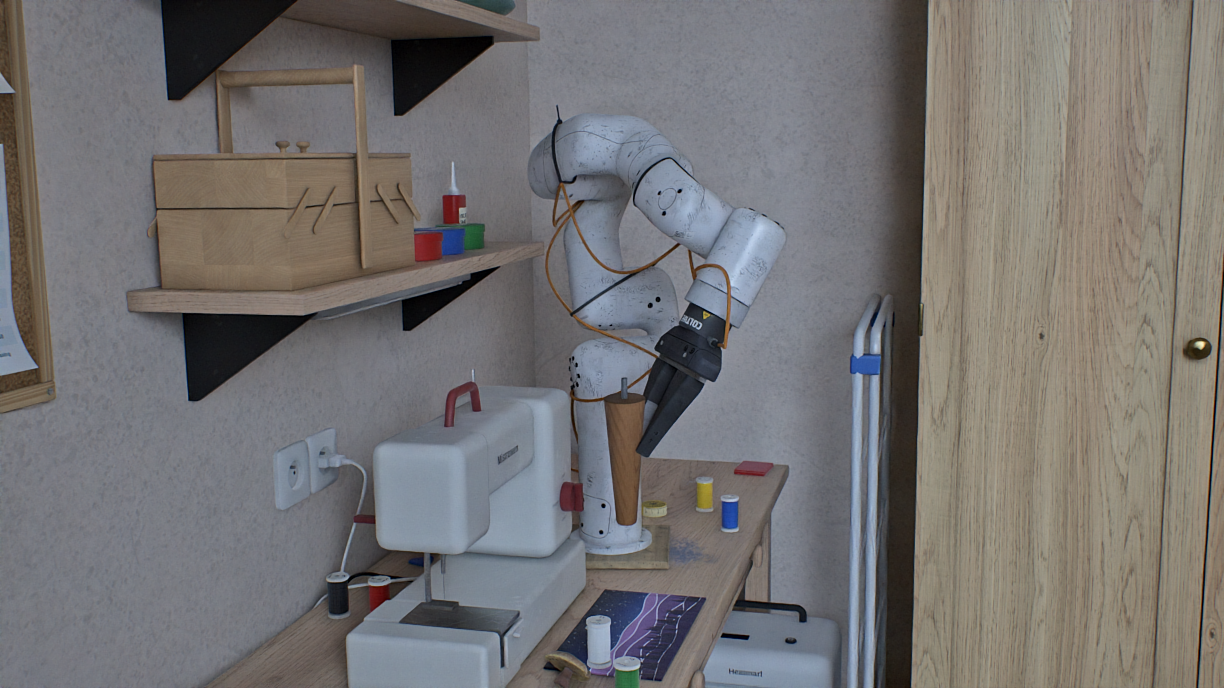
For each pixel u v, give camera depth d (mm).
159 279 1341
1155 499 1832
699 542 1886
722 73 2404
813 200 2396
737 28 2383
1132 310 1800
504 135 2379
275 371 1581
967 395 1880
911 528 2445
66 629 1212
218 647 1471
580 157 1655
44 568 1179
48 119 1168
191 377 1390
